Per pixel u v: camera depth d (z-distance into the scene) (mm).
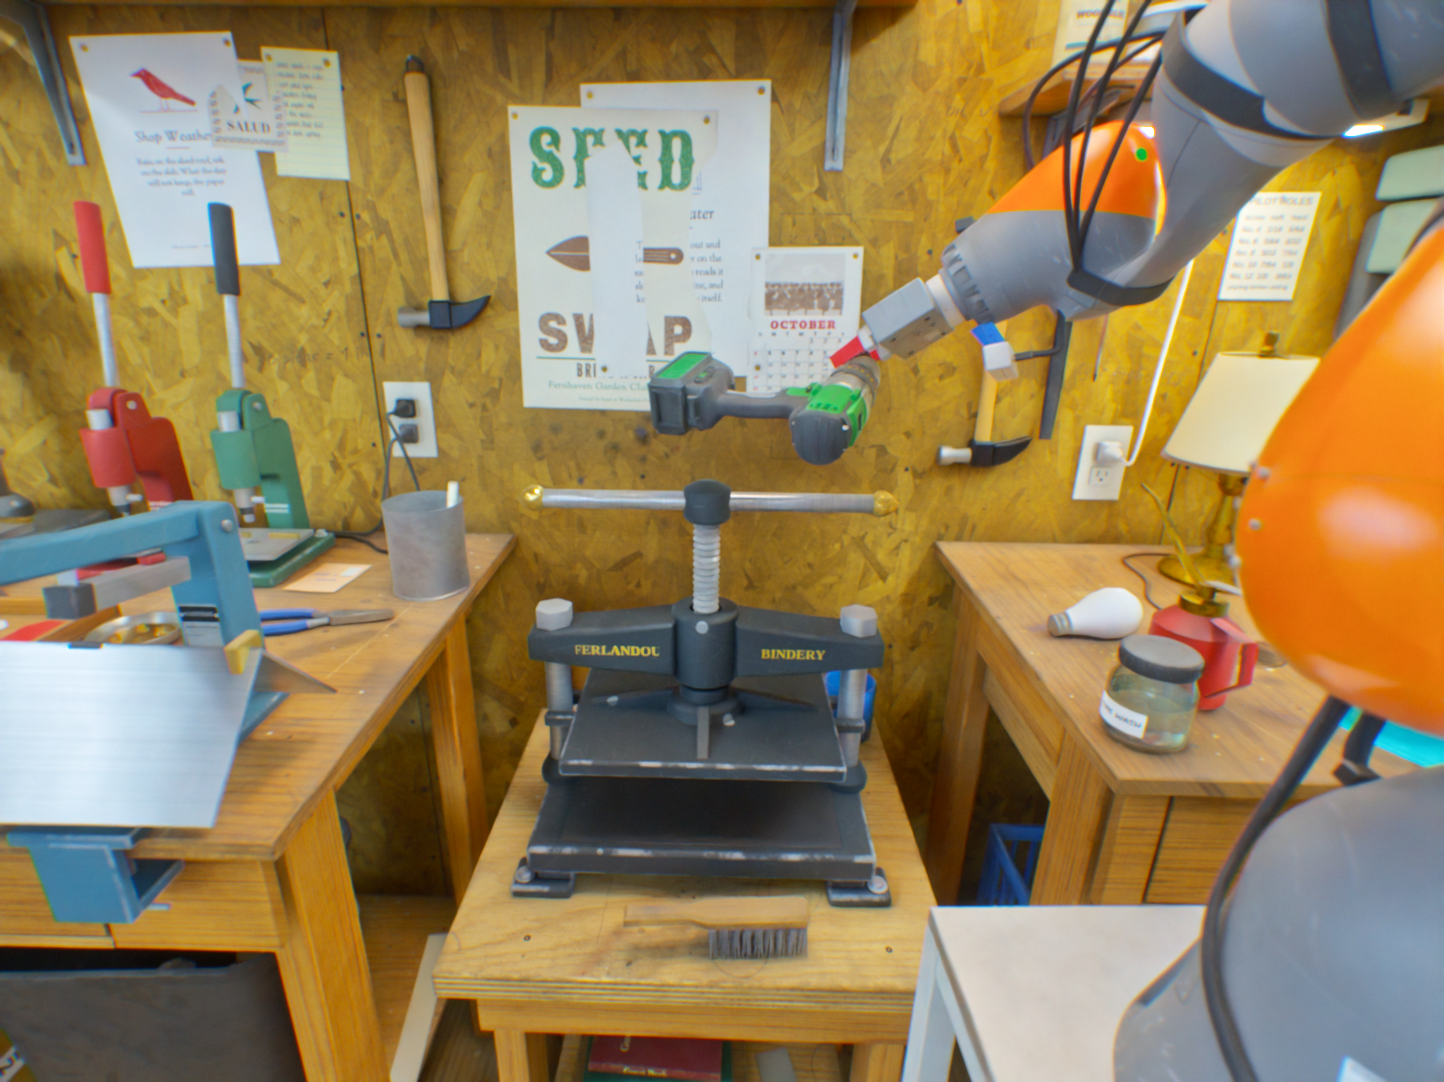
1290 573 308
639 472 1169
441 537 939
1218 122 544
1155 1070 425
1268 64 506
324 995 747
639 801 951
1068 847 780
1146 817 679
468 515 1203
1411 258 334
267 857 555
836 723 930
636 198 1031
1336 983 337
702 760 853
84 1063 874
